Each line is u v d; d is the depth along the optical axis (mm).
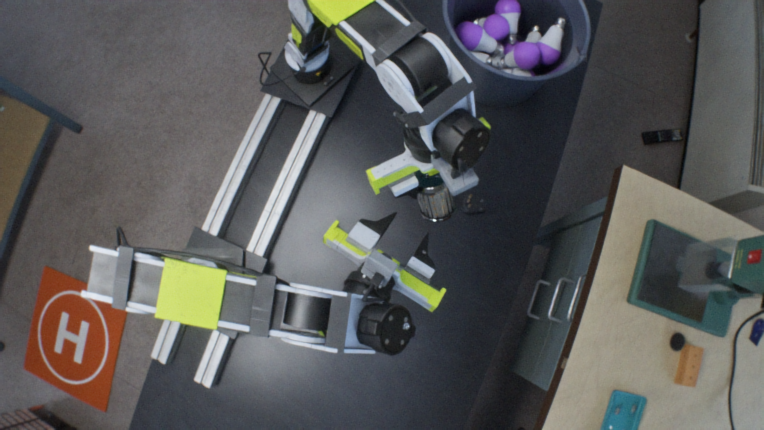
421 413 927
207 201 1731
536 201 1009
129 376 1604
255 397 929
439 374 942
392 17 502
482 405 1603
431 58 468
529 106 1050
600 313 783
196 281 492
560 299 1051
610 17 1899
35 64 1852
